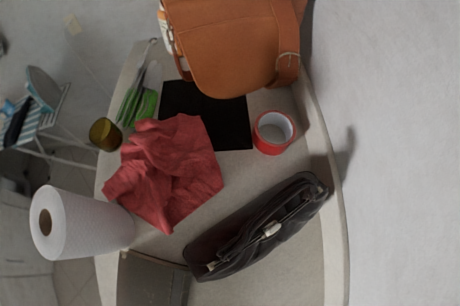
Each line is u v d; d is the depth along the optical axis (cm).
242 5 27.7
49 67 57.9
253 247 25.2
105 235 26.8
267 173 44.5
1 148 48.5
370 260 22.4
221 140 47.3
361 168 27.7
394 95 18.1
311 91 42.8
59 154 140.3
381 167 22.5
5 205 56.7
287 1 28.5
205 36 31.0
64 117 102.4
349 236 30.1
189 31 28.7
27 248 69.0
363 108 25.8
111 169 44.0
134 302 28.2
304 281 34.8
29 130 52.4
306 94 44.3
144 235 38.4
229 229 29.3
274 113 44.4
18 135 50.2
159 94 52.7
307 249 37.8
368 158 25.7
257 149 46.6
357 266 25.7
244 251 25.2
